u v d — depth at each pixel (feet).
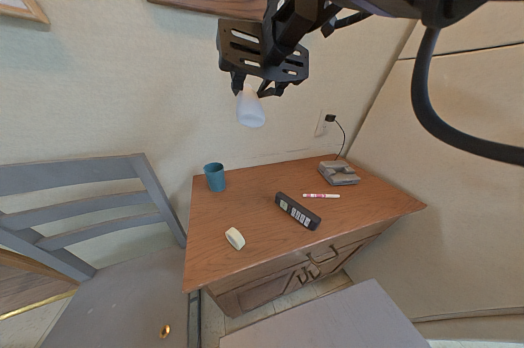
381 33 1.631
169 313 1.626
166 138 1.559
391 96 1.867
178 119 1.485
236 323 2.594
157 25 1.085
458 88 1.412
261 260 1.057
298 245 1.158
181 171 1.858
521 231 1.280
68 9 0.959
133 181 1.739
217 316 2.661
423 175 1.716
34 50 1.012
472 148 0.225
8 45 0.983
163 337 1.476
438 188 1.628
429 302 1.924
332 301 1.112
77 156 1.419
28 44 0.995
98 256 2.319
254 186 1.767
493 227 1.383
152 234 2.404
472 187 1.433
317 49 1.511
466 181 1.456
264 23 0.593
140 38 1.096
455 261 1.632
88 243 2.100
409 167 1.818
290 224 1.321
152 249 2.645
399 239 2.075
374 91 2.071
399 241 2.080
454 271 1.657
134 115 1.354
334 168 1.933
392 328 1.017
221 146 1.822
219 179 1.548
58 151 1.355
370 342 0.960
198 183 1.790
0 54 0.995
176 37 1.146
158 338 1.484
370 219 1.394
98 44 1.060
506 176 1.282
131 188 1.786
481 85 1.313
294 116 1.896
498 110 1.265
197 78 1.333
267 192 1.680
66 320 1.603
